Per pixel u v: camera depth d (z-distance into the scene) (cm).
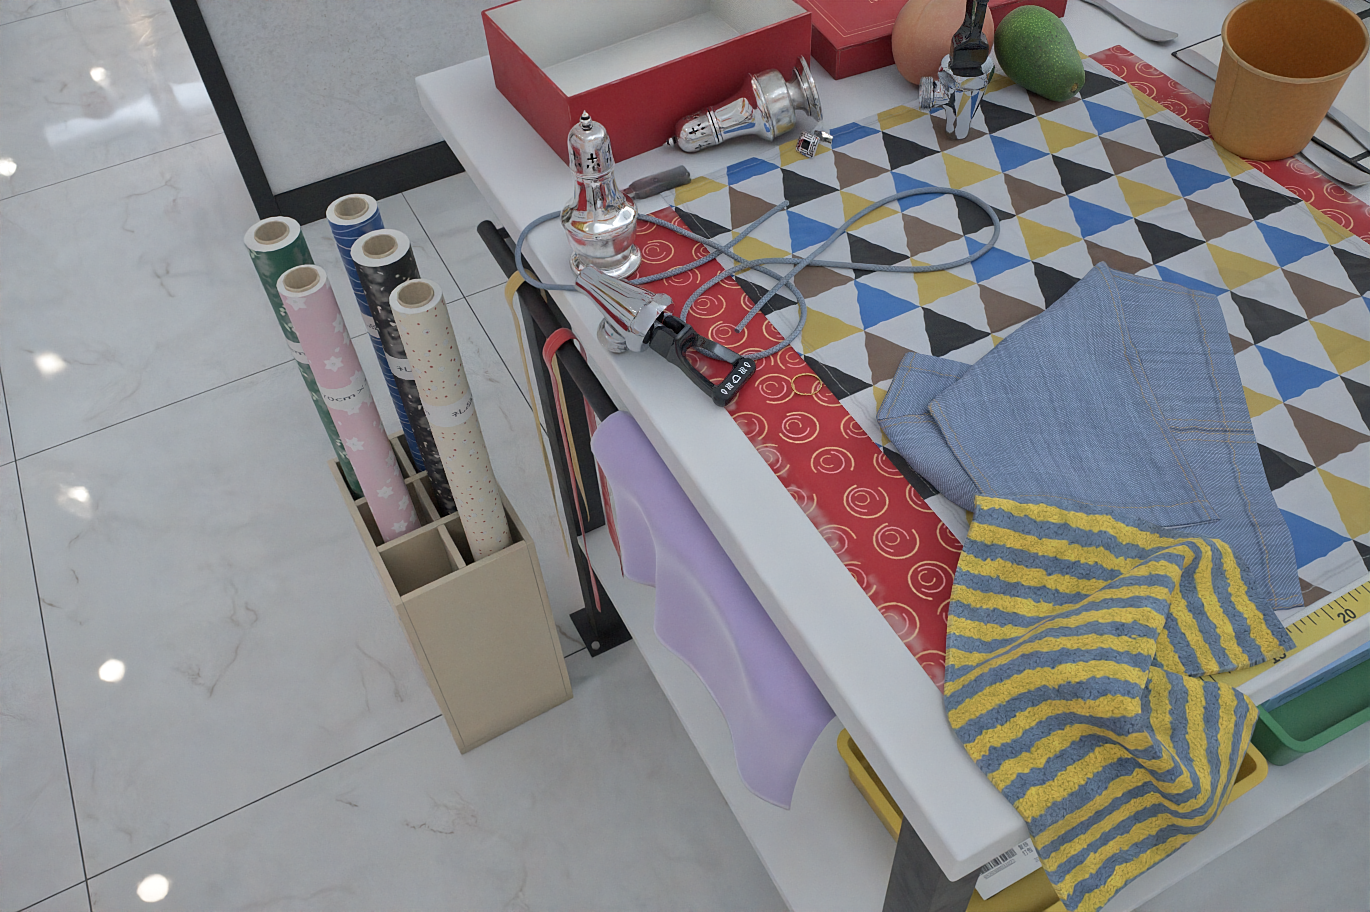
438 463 128.3
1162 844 57.7
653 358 76.2
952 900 74.8
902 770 56.4
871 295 79.0
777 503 67.6
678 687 129.0
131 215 234.2
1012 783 55.1
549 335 87.0
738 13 100.8
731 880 139.3
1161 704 56.5
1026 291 78.4
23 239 230.7
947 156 89.0
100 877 143.5
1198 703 56.6
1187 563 60.3
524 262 110.3
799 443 70.6
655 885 139.4
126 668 163.3
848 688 59.4
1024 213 84.0
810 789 120.3
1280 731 114.5
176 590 171.9
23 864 145.1
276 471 186.5
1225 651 59.1
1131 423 69.3
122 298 217.1
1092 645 55.3
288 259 110.5
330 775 151.0
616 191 77.6
